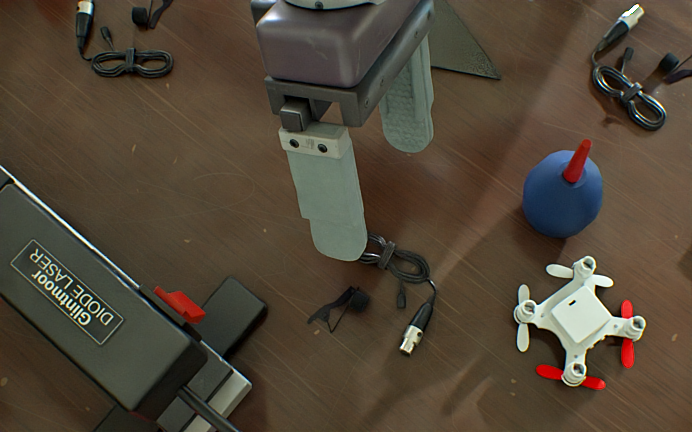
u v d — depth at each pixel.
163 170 0.606
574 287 0.550
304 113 0.447
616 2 0.624
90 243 0.593
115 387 0.417
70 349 0.423
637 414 0.543
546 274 0.571
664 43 0.613
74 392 0.565
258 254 0.585
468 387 0.553
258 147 0.607
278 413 0.554
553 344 0.558
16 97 0.627
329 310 0.571
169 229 0.593
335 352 0.564
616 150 0.593
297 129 0.448
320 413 0.553
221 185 0.600
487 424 0.546
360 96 0.435
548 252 0.575
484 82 0.612
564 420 0.544
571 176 0.516
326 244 0.499
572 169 0.509
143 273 0.585
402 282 0.574
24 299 0.432
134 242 0.592
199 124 0.614
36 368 0.571
